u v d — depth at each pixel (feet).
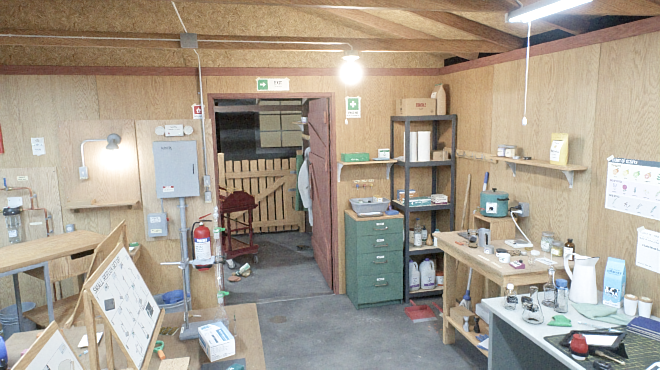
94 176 12.468
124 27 12.419
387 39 10.279
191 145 12.641
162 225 12.825
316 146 16.454
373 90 14.064
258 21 13.229
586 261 7.942
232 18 13.046
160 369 5.545
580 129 8.904
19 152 11.996
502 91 11.284
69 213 12.490
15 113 11.848
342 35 13.877
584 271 8.009
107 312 4.238
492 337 8.331
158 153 12.464
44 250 9.675
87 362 5.799
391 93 14.219
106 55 12.412
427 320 12.781
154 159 12.461
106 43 8.932
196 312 7.163
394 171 14.625
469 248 9.973
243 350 5.966
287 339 11.881
